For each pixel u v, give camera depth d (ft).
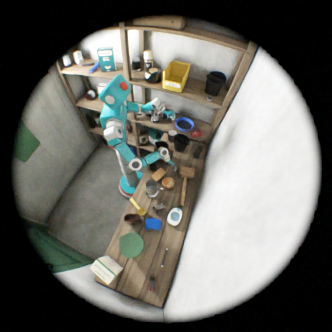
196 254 1.812
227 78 3.280
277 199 0.754
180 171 3.416
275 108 1.062
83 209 5.468
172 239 2.816
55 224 5.036
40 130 3.781
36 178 4.153
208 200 2.228
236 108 2.368
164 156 2.957
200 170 3.698
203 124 4.554
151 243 2.746
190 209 3.159
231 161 1.795
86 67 3.543
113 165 6.599
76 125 5.237
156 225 2.844
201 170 3.707
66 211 5.345
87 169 6.375
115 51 3.532
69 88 4.080
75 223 5.163
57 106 4.076
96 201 5.687
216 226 1.530
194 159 3.859
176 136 3.734
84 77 4.478
